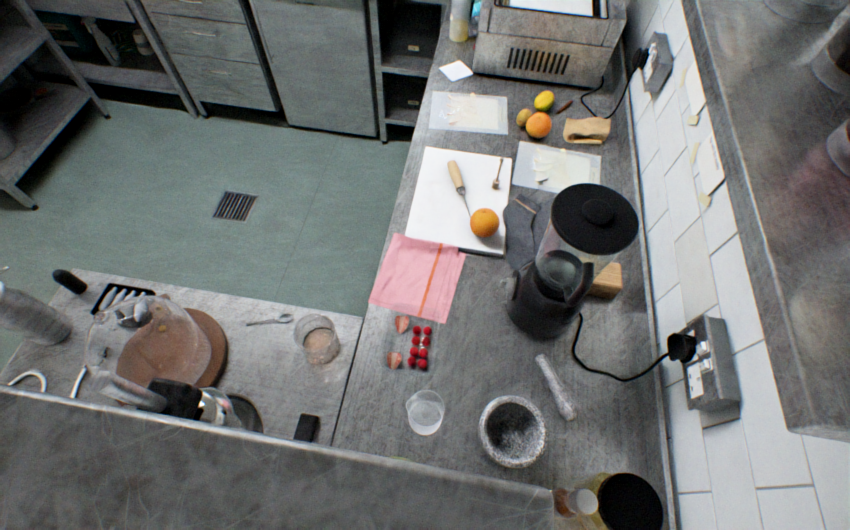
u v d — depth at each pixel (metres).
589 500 0.602
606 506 0.648
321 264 2.109
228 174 2.387
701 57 0.451
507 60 1.388
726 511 0.659
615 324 1.007
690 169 0.930
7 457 0.113
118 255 2.104
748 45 0.441
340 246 2.165
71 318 0.979
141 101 2.670
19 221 2.190
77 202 2.261
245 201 2.303
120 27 2.721
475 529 0.107
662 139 1.089
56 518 0.106
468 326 0.995
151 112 2.622
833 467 0.500
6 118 2.282
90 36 2.548
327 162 2.452
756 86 0.407
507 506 0.110
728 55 0.431
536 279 0.875
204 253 2.123
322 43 2.041
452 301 1.027
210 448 0.115
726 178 0.374
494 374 0.939
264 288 2.033
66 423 0.117
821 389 0.260
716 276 0.779
